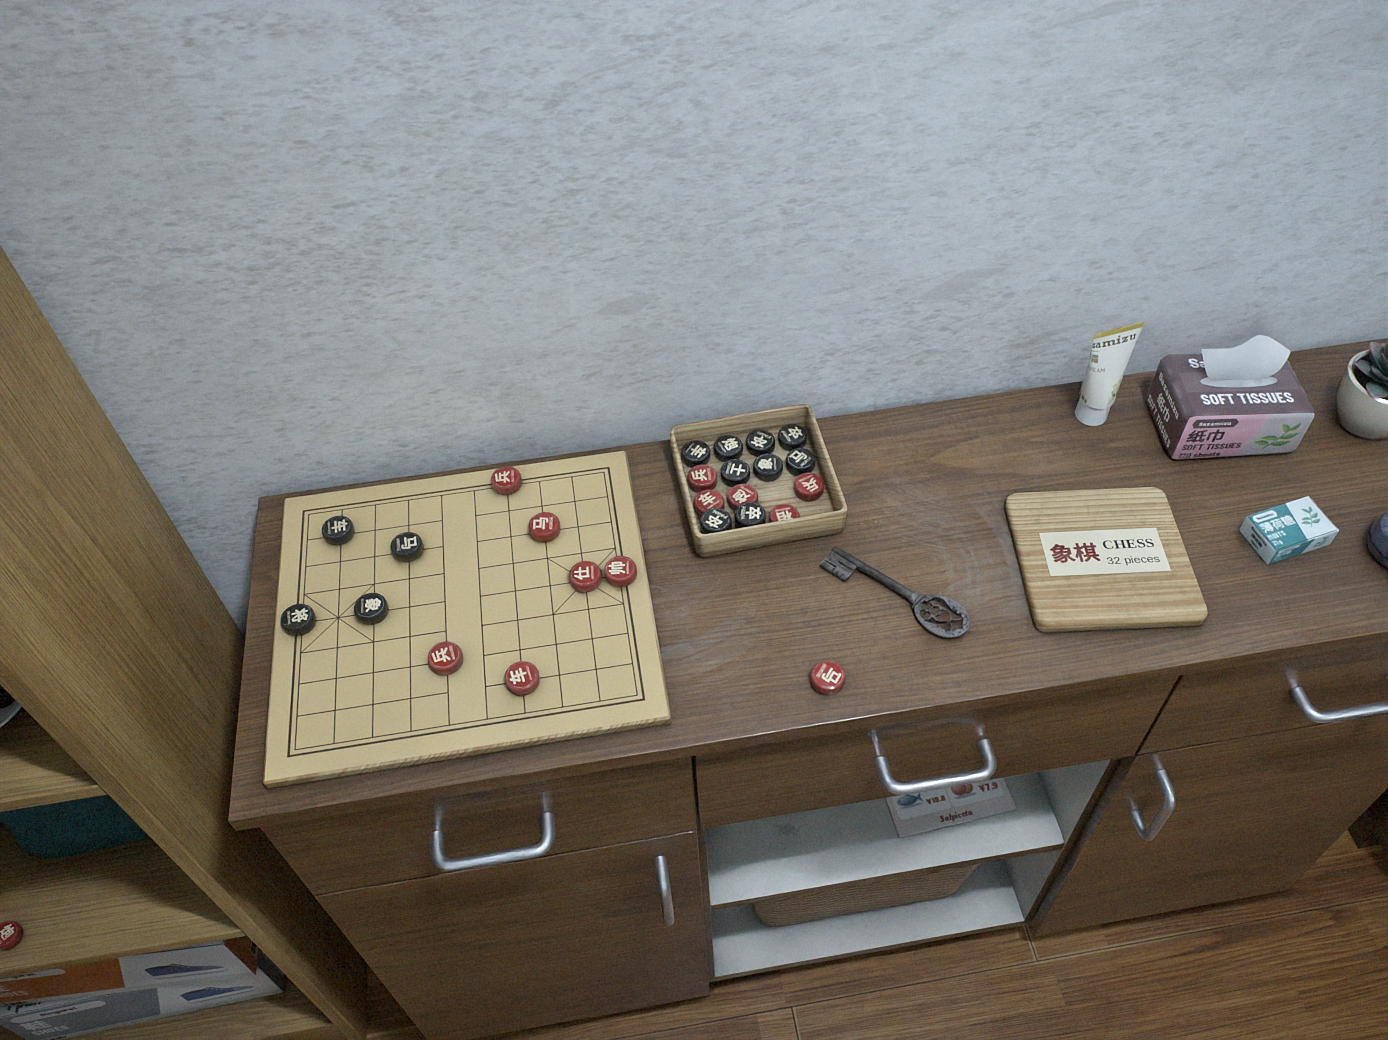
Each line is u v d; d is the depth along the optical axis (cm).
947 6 89.4
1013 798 143.0
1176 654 102.4
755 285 107.8
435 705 99.6
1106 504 111.1
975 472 115.9
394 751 97.0
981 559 109.3
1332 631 103.4
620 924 130.5
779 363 116.2
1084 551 107.7
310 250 96.8
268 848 131.2
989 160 101.3
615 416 118.1
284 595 107.2
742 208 100.8
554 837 104.7
